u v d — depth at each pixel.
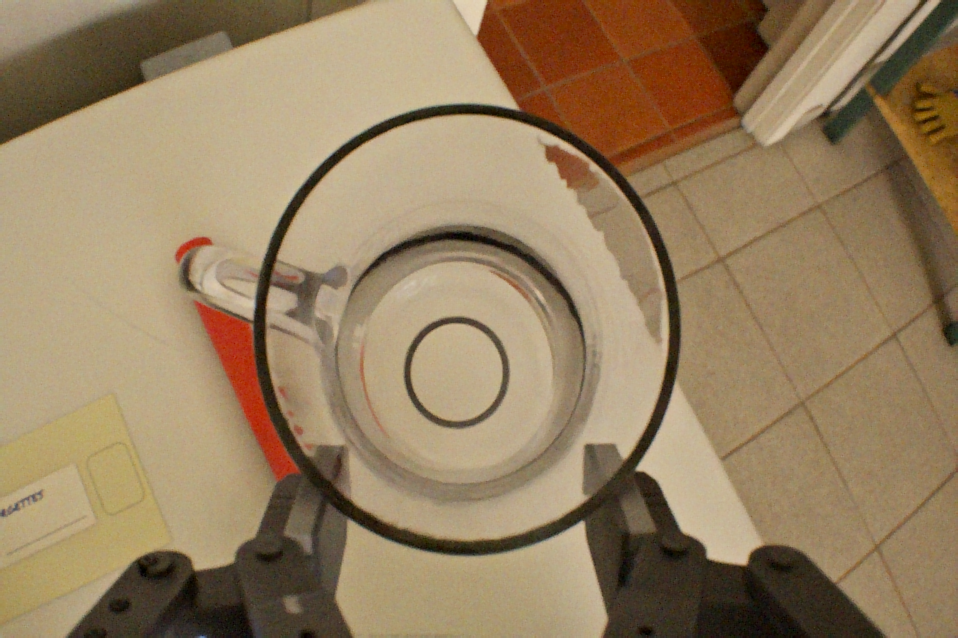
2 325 0.370
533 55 1.573
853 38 1.283
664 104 1.594
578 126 1.534
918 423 1.462
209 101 0.432
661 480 0.407
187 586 0.125
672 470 0.410
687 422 0.421
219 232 0.408
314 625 0.108
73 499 0.349
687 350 1.415
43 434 0.356
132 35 0.497
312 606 0.112
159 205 0.407
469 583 0.373
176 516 0.358
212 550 0.356
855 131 1.686
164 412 0.372
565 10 1.631
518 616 0.371
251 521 0.364
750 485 1.351
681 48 1.658
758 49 1.707
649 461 0.409
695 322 1.437
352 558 0.367
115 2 0.463
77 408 0.365
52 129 0.410
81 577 0.339
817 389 1.442
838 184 1.620
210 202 0.412
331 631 0.106
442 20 0.480
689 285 1.461
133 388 0.373
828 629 0.111
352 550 0.368
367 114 0.447
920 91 1.517
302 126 0.437
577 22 1.626
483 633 0.366
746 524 0.408
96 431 0.362
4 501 0.341
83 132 0.412
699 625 0.130
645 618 0.109
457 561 0.375
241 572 0.127
